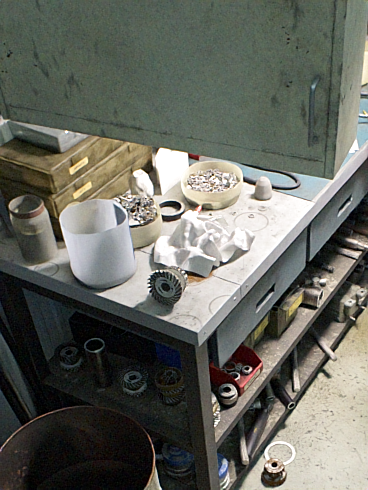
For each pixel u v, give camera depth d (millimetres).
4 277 1904
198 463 2090
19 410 2070
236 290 1748
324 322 2859
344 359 2861
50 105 1443
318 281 2521
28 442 1773
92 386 2210
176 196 2020
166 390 2089
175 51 1270
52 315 2303
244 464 2317
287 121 1297
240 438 2381
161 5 1218
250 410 2484
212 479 2143
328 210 2195
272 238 1888
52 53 1355
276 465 2438
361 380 2784
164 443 2301
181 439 2072
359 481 2463
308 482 2459
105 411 1787
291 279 2131
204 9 1199
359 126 2291
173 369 2129
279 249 1895
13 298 1971
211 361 2263
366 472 2489
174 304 1708
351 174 2183
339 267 2613
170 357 2229
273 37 1195
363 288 3003
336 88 1223
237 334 1921
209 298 1723
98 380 2178
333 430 2615
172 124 1382
